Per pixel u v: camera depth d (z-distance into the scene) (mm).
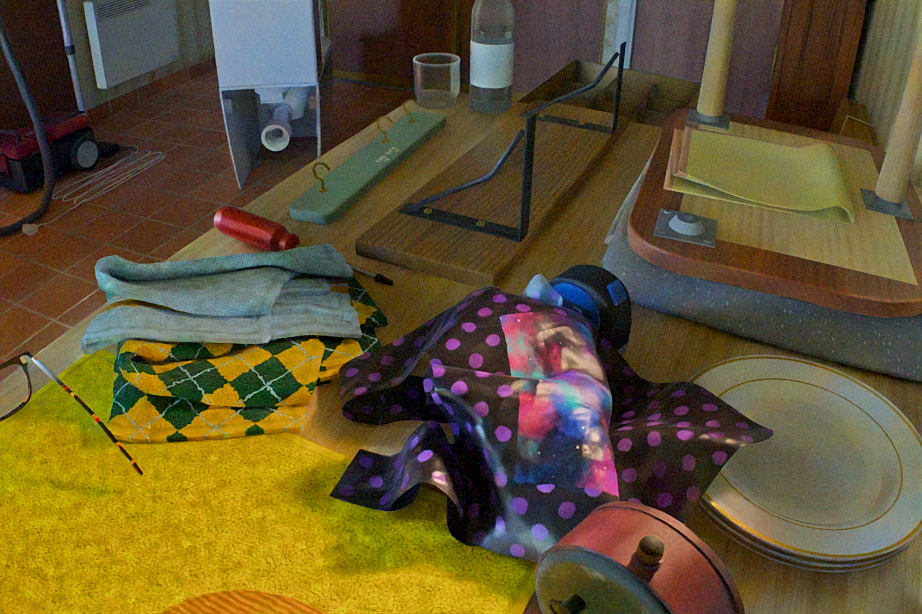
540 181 815
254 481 458
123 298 541
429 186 800
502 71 1016
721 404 470
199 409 502
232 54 2333
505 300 522
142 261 2195
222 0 2224
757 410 497
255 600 380
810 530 394
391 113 1056
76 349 577
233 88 2404
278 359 531
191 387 498
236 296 543
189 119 3297
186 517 431
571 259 706
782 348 589
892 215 678
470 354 484
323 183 790
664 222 642
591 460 404
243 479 460
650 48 3016
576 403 431
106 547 407
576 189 833
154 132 3164
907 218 672
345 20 3561
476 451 446
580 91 936
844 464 450
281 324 549
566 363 486
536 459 412
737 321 595
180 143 3036
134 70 3359
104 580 387
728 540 425
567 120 982
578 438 411
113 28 3150
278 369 524
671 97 1552
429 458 422
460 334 493
